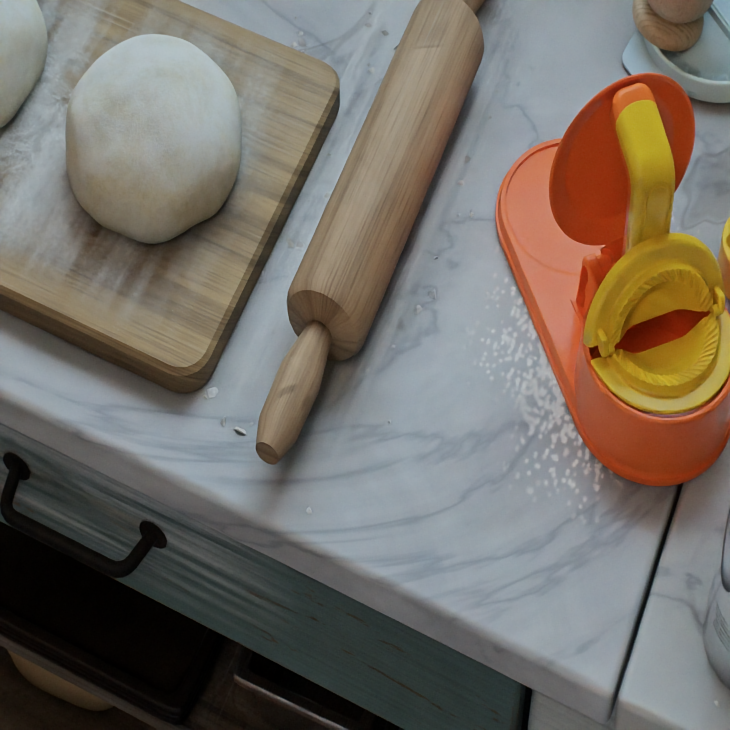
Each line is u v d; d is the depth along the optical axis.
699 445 1.085
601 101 1.067
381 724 1.471
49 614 1.504
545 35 1.293
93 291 1.147
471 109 1.257
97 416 1.123
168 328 1.133
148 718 1.487
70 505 1.242
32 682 1.814
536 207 1.198
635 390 1.073
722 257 1.164
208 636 1.469
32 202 1.184
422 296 1.172
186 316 1.137
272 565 1.169
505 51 1.285
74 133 1.154
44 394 1.132
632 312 1.086
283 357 1.147
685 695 1.026
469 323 1.161
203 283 1.151
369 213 1.134
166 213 1.142
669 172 1.050
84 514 1.241
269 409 1.076
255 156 1.206
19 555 1.533
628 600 1.057
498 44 1.289
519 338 1.155
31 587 1.517
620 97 1.057
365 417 1.123
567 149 1.079
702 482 1.099
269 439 1.069
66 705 1.811
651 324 1.153
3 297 1.152
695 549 1.075
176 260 1.161
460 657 1.133
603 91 1.060
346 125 1.249
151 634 1.494
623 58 1.275
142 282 1.151
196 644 1.489
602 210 1.118
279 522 1.084
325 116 1.228
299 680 1.486
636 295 1.071
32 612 1.505
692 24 1.264
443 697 1.171
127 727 1.798
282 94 1.235
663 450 1.079
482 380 1.138
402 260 1.188
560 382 1.131
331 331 1.115
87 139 1.147
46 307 1.141
